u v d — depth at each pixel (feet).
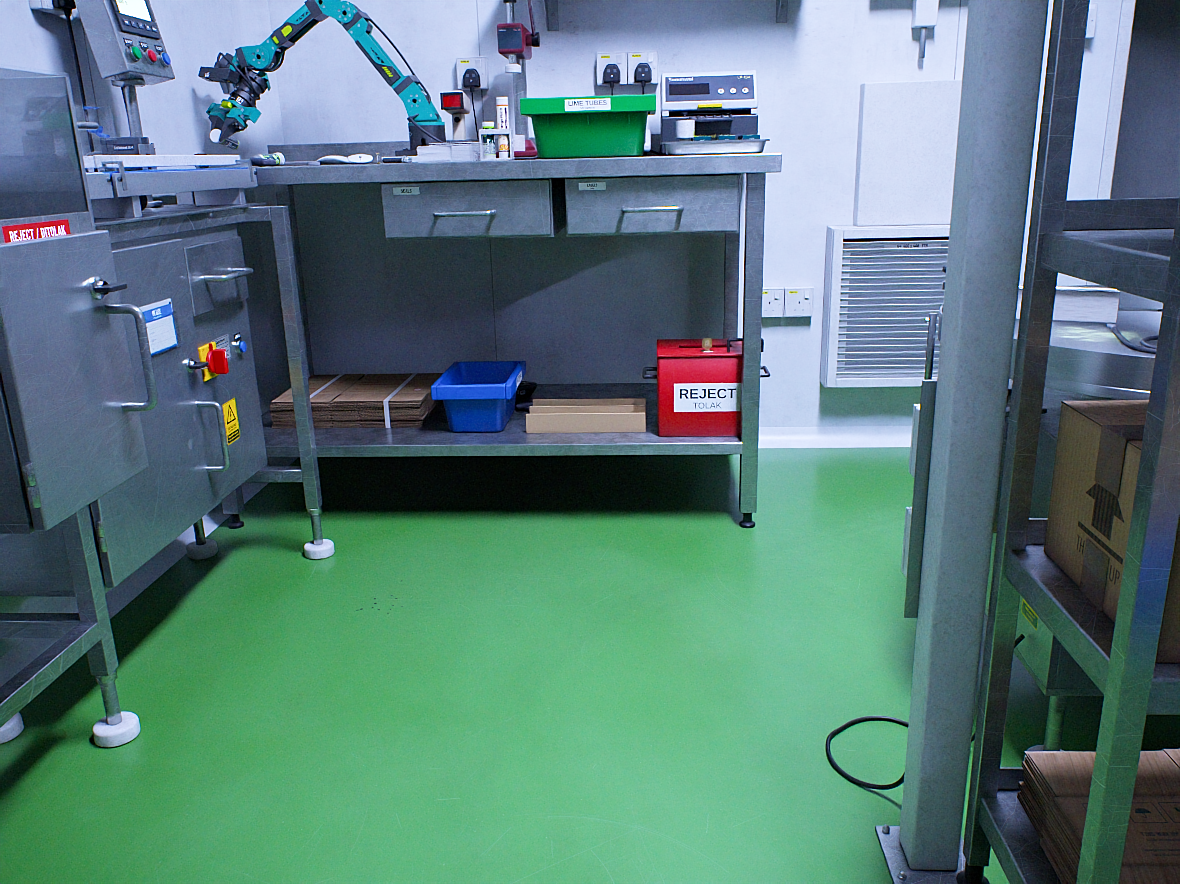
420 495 8.620
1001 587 3.461
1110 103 8.733
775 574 6.816
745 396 7.346
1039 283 3.139
